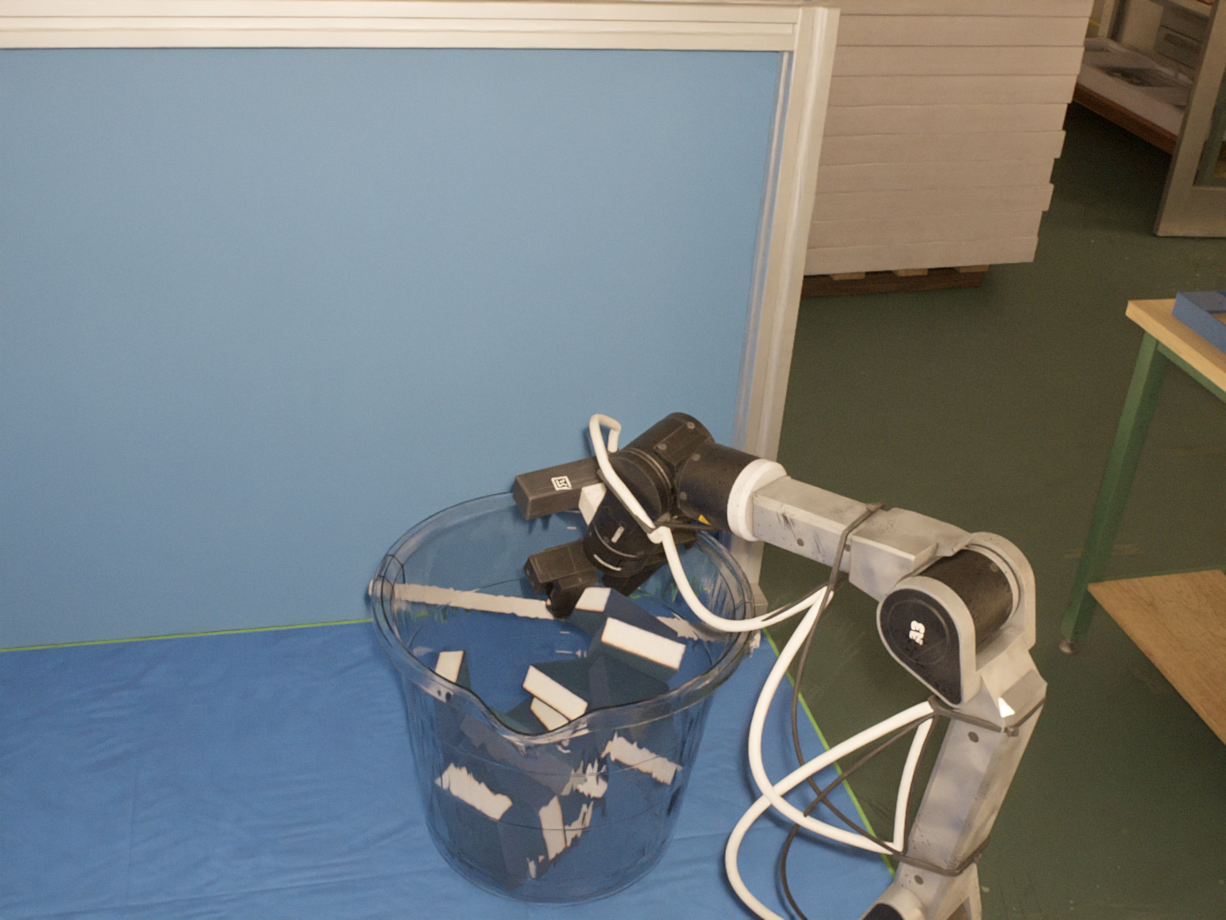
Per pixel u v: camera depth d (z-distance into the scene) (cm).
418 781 128.3
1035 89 421.2
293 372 132.5
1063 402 387.6
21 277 121.6
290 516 140.5
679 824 125.8
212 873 116.9
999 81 416.0
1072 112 664.1
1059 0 407.4
